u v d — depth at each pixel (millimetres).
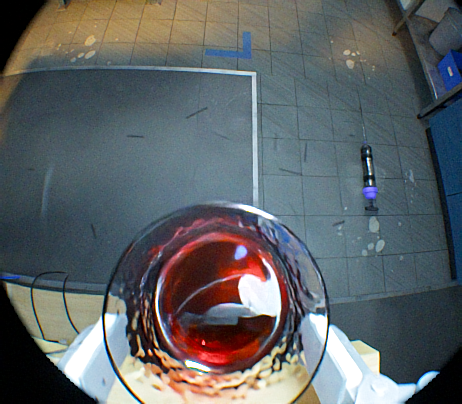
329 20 1541
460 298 1127
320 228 1135
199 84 1263
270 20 1464
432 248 1185
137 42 1291
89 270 949
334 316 1031
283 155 1214
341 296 1060
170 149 1143
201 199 1098
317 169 1217
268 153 1206
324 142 1266
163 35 1325
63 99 1139
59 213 992
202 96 1245
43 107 1113
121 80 1211
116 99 1177
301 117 1290
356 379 63
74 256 954
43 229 962
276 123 1259
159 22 1350
